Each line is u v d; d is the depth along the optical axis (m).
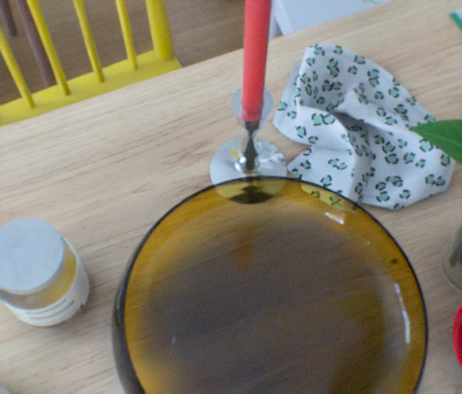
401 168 0.813
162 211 0.794
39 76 1.781
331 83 0.870
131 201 0.799
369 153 0.813
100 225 0.786
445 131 0.571
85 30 1.128
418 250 0.777
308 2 1.308
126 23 1.152
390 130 0.808
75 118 0.846
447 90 0.870
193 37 1.840
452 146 0.565
